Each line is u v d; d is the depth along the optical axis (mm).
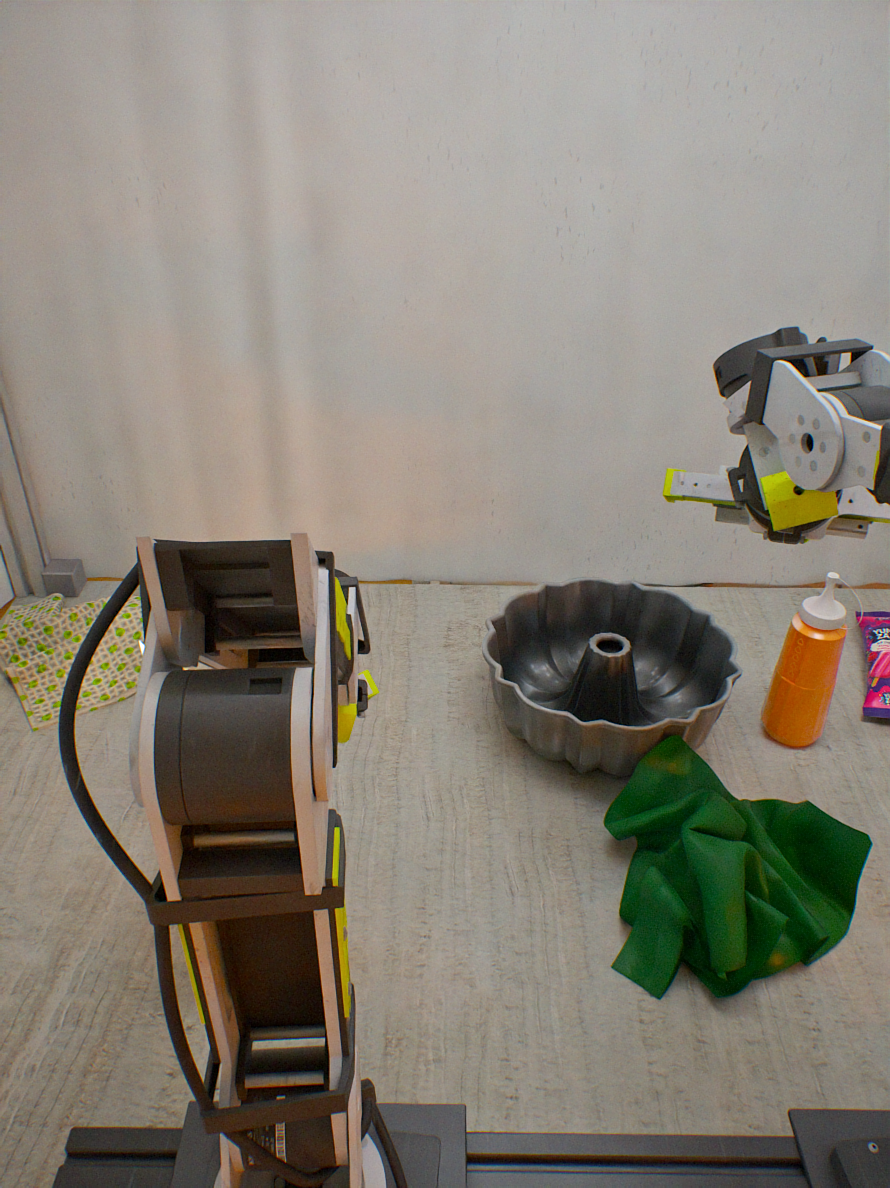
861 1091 697
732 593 1235
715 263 1021
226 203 998
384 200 992
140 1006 750
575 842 889
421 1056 717
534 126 952
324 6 894
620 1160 621
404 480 1176
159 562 343
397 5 895
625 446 1138
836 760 981
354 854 876
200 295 1046
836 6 892
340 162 970
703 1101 690
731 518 748
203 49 918
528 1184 605
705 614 1030
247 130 955
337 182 981
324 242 1017
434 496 1185
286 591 354
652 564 1237
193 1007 749
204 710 333
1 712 1036
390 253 1022
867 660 1092
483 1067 710
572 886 848
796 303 1048
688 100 935
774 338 610
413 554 1235
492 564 1238
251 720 332
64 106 943
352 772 963
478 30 903
